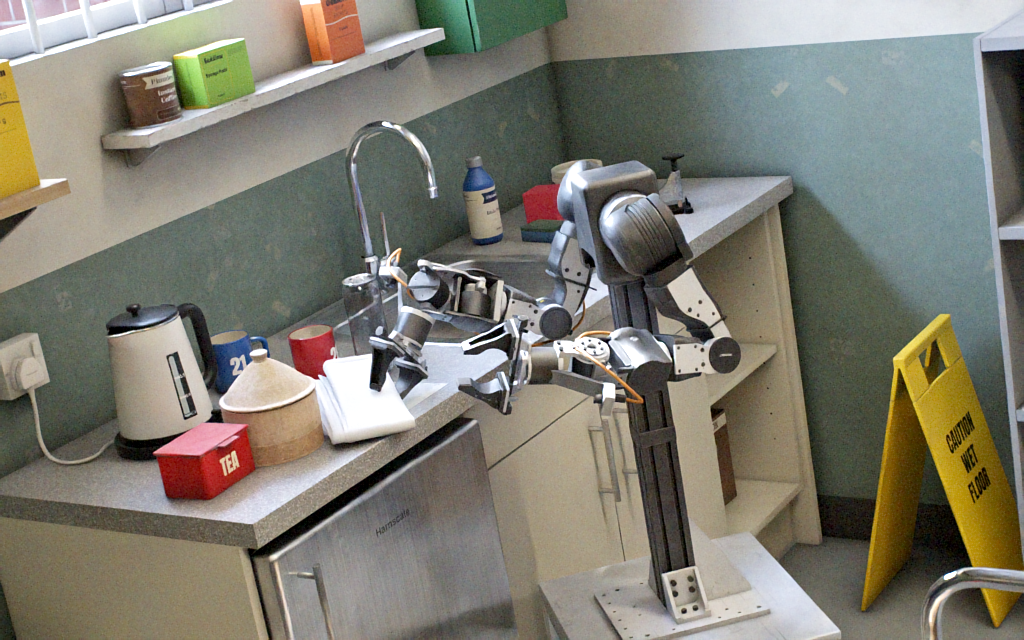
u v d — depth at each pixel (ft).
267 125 11.366
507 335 8.526
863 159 12.921
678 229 8.784
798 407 13.722
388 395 9.442
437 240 12.889
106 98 10.234
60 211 9.969
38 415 9.868
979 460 12.630
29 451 9.821
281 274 11.504
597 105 13.984
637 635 9.711
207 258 10.941
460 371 10.079
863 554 13.753
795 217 13.374
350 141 11.576
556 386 10.822
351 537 9.022
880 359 13.386
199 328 9.922
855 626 12.686
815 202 13.243
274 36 11.403
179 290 10.748
